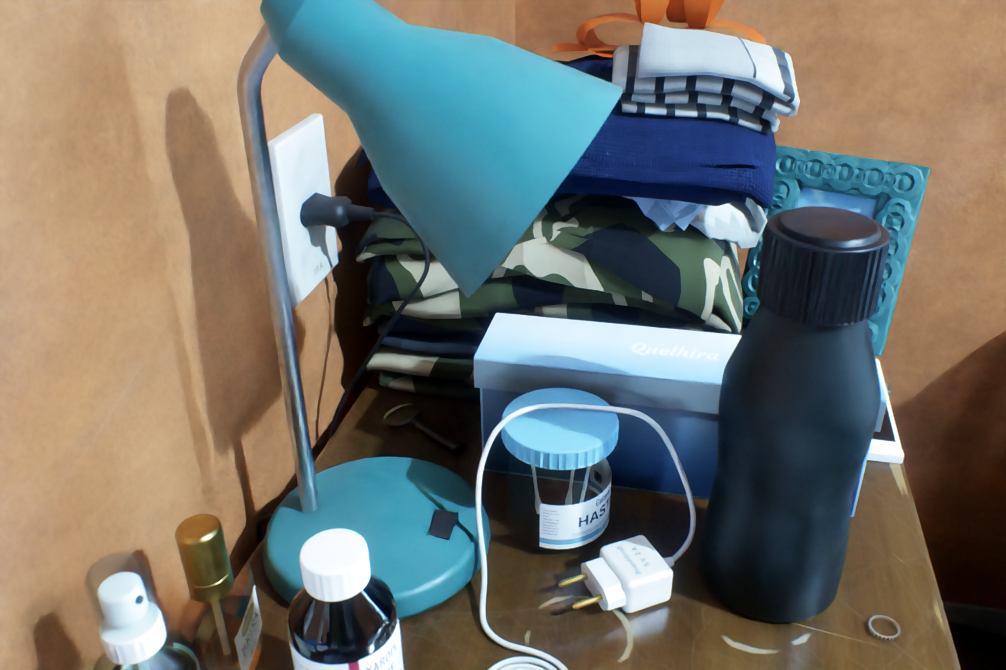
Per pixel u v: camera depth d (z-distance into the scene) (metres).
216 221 0.532
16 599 0.395
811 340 0.439
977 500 1.491
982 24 1.154
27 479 0.395
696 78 0.603
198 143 0.505
